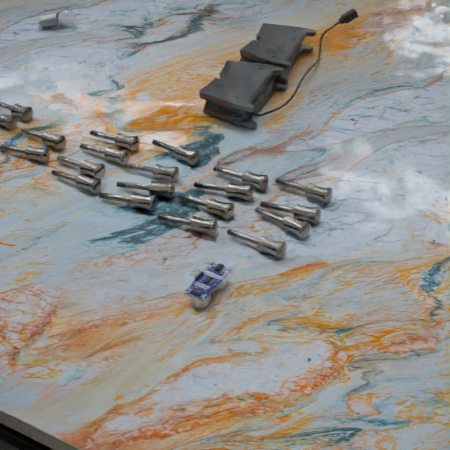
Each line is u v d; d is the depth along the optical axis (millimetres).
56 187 969
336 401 739
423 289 834
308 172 974
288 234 899
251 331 802
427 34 1197
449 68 1129
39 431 729
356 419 724
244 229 907
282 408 736
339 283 844
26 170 994
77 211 937
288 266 864
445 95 1082
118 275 862
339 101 1077
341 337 793
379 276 849
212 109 1052
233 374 766
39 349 793
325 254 875
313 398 743
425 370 760
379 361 770
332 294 834
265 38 1133
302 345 788
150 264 873
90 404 745
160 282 853
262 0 1284
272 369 768
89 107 1086
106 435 721
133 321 816
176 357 782
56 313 827
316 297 832
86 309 829
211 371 769
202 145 1018
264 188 947
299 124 1043
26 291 850
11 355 789
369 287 839
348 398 741
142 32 1223
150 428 725
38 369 776
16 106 1068
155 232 908
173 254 882
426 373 758
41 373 772
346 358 774
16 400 750
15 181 980
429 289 834
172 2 1288
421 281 842
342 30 1210
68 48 1198
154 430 723
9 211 941
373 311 815
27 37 1227
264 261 871
